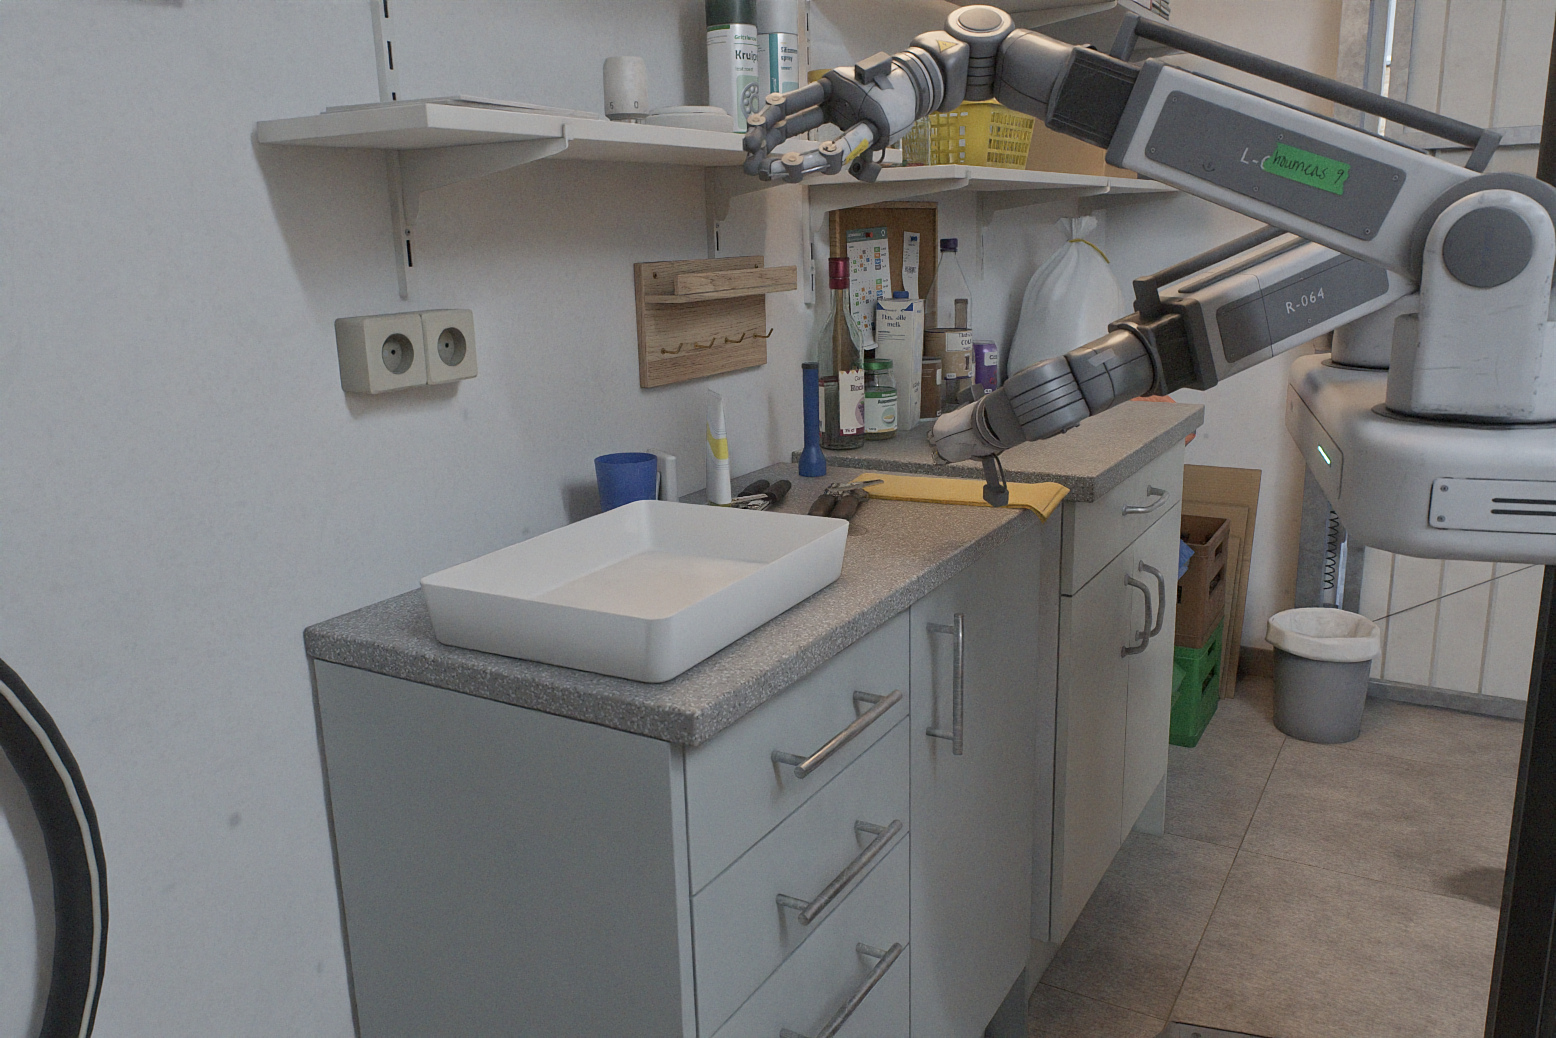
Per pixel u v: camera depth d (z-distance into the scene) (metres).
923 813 1.399
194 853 1.065
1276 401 3.174
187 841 1.058
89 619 0.963
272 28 1.052
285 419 1.102
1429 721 3.021
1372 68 2.889
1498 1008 1.264
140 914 1.026
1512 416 0.852
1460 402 0.866
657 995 0.997
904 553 1.336
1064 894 1.862
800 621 1.115
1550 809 1.135
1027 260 2.788
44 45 0.891
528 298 1.363
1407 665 3.133
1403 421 0.911
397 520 1.229
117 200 0.949
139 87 0.956
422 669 1.061
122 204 0.953
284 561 1.116
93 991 0.928
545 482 1.419
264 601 1.102
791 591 1.142
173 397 1.006
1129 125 0.996
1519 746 2.866
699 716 0.914
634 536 1.352
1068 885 1.877
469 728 1.047
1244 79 3.048
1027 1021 1.868
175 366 1.005
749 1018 1.082
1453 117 2.823
